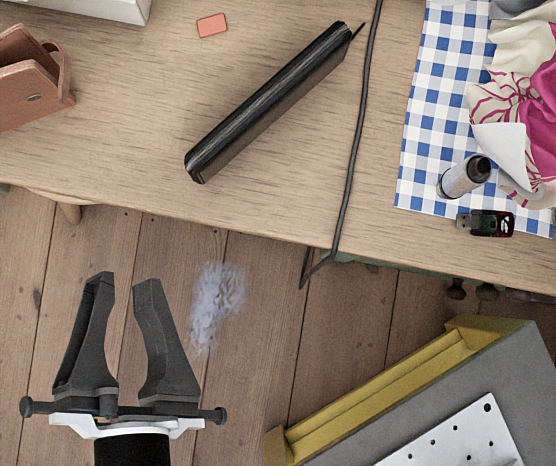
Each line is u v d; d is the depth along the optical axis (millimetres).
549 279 912
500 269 912
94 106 916
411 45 920
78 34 918
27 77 758
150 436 721
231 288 1659
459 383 1184
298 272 1661
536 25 868
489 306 1660
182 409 769
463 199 913
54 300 1656
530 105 886
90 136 915
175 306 1657
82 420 712
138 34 919
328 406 1525
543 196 896
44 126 915
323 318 1658
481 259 912
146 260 1660
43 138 914
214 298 1658
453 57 919
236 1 920
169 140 915
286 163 915
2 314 1655
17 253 1659
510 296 1083
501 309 1660
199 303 1658
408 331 1658
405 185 913
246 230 913
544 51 888
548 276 912
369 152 915
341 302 1659
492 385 1184
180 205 912
